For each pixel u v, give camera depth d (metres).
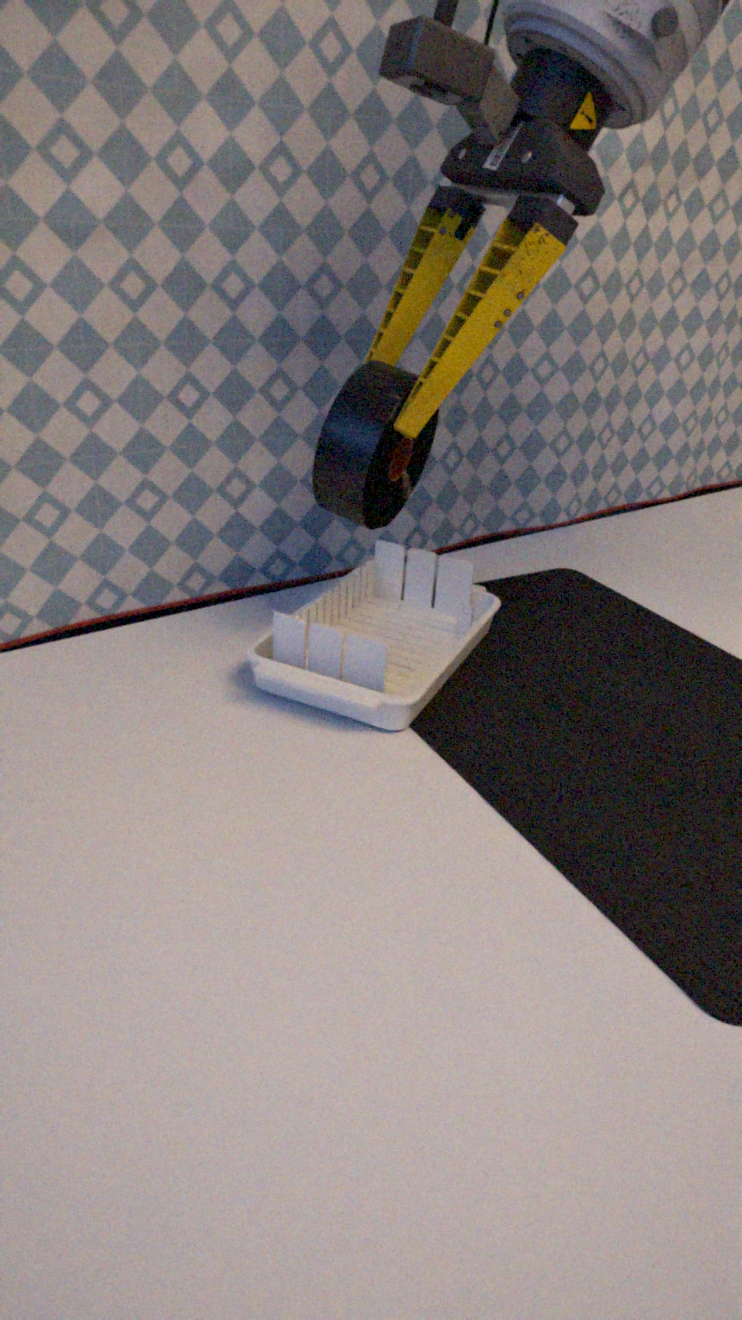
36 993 0.324
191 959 0.343
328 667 0.502
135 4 0.453
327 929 0.361
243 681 0.537
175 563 0.611
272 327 0.575
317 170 0.546
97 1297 0.237
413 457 0.530
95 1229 0.253
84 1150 0.273
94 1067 0.298
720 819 0.440
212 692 0.524
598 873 0.398
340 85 0.531
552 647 0.600
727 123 0.752
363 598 0.627
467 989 0.338
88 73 0.454
